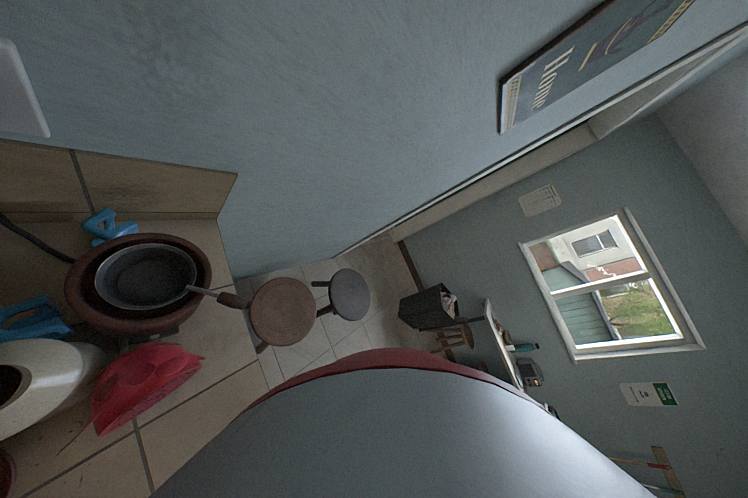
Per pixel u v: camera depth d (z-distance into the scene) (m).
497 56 0.264
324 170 0.379
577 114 0.633
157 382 0.174
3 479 0.127
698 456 1.198
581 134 1.310
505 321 1.861
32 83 0.112
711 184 1.051
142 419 0.201
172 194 0.252
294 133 0.260
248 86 0.178
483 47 0.241
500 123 0.454
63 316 0.188
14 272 0.174
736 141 0.857
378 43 0.190
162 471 0.196
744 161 0.863
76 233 0.216
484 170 0.856
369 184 0.531
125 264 0.180
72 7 0.095
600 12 0.235
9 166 0.140
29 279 0.179
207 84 0.161
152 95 0.150
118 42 0.115
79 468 0.161
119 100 0.142
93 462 0.167
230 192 0.315
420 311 1.675
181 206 0.282
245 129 0.221
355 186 0.507
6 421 0.101
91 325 0.186
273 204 0.415
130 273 0.186
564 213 1.516
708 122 0.927
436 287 1.706
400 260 2.327
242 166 0.274
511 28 0.227
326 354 1.129
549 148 1.427
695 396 1.188
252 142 0.243
